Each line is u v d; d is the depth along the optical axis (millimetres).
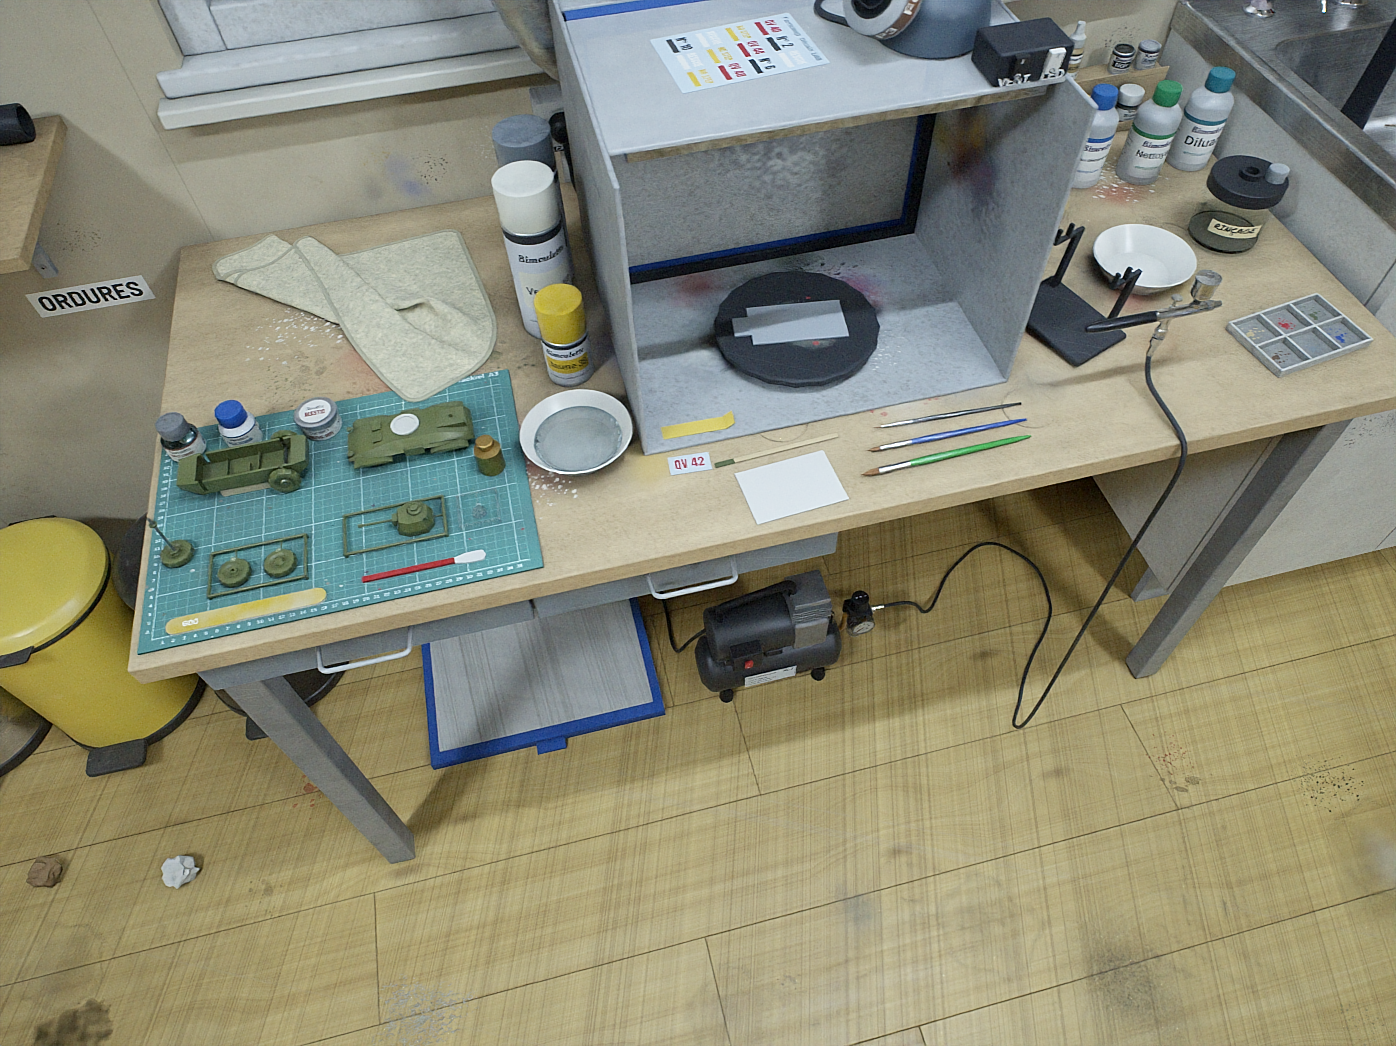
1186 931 1432
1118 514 1763
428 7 1133
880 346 1103
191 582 935
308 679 1644
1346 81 1336
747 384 1072
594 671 1695
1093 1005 1376
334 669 962
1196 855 1498
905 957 1421
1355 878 1471
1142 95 1329
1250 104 1251
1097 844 1512
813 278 1145
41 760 1645
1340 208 1149
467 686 1684
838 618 1770
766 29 894
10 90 1073
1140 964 1407
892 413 1047
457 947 1446
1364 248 1128
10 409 1405
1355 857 1490
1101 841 1515
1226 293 1148
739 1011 1384
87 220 1211
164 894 1505
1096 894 1467
